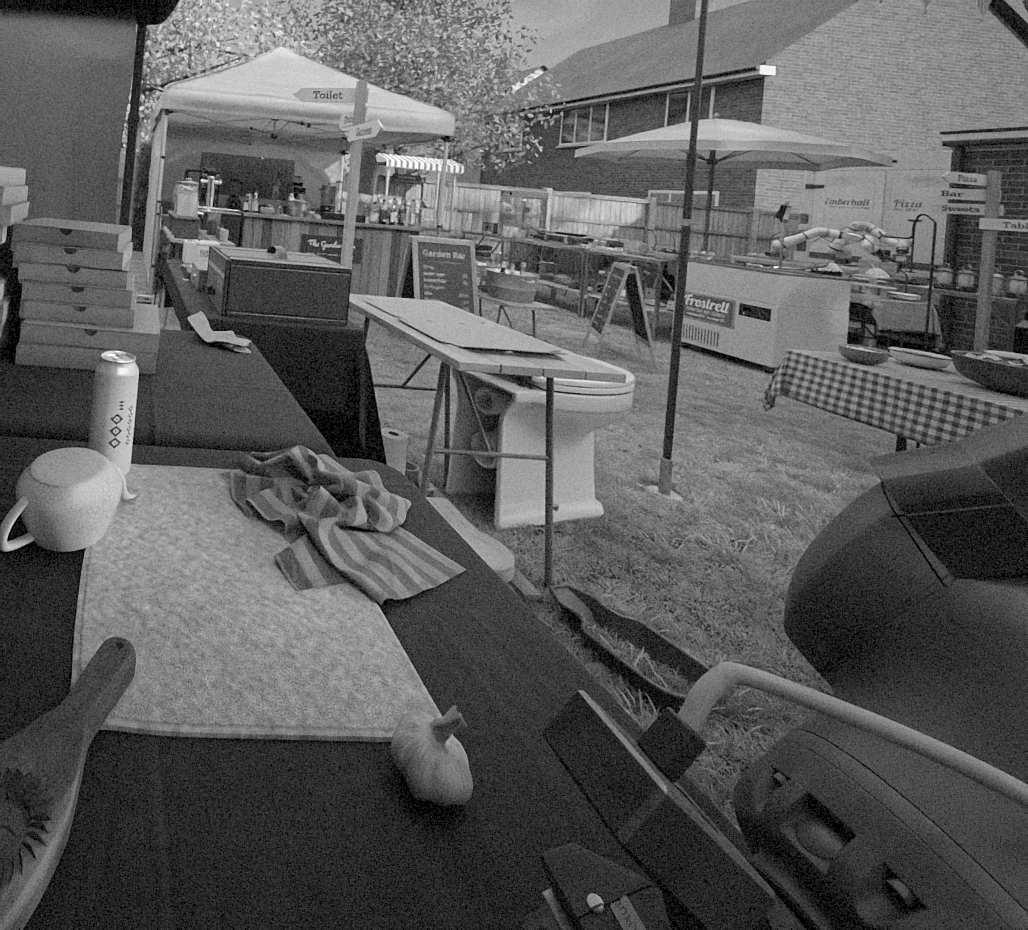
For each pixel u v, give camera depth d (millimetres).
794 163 6882
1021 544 203
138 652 542
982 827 173
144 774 435
